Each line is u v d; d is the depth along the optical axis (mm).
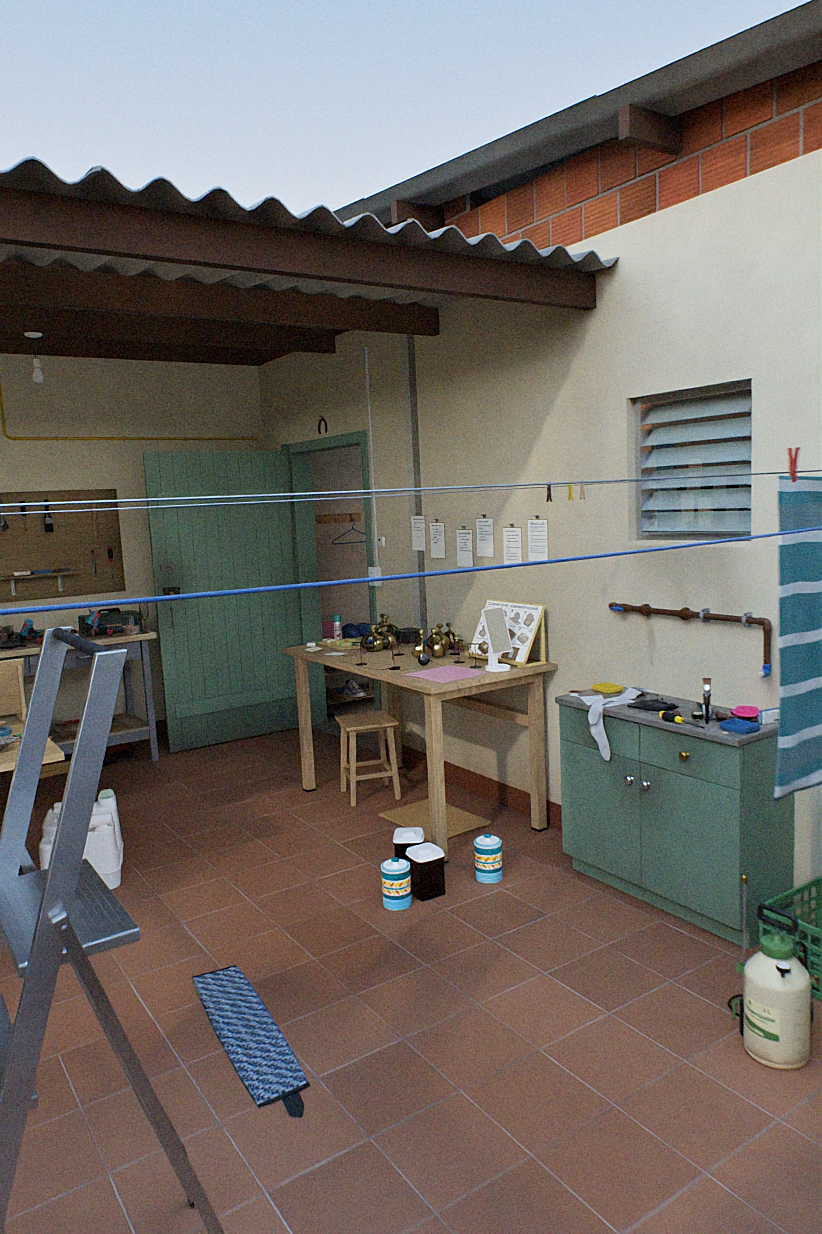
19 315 4532
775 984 2421
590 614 3936
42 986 1407
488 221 4257
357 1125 2312
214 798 4989
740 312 3129
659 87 3025
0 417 5629
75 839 1416
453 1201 2046
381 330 4454
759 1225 1939
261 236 2836
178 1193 2110
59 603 5931
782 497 1775
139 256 2648
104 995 1445
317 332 5497
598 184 3652
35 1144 2299
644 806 3352
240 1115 2371
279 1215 2031
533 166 3864
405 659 4427
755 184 3024
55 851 1400
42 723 1761
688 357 3337
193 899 3704
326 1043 2670
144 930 3451
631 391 3590
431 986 2954
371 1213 2023
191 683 5969
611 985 2908
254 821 4592
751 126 3041
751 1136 2205
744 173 3084
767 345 3055
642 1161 2140
